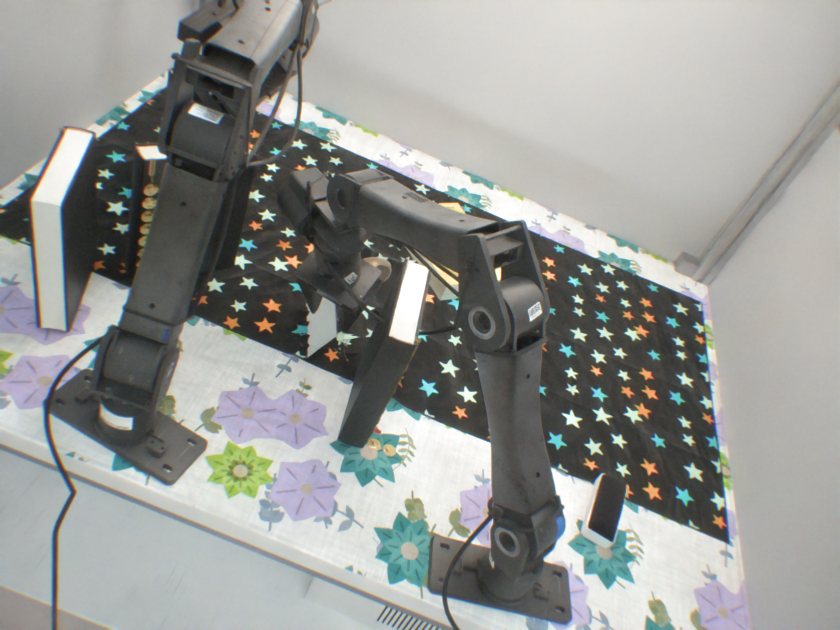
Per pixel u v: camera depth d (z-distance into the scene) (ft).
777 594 3.216
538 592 2.993
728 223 5.078
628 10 4.435
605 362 4.299
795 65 4.413
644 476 3.743
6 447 2.937
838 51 4.316
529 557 2.736
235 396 3.257
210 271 2.801
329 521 2.974
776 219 4.702
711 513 3.715
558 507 2.788
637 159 4.993
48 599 4.023
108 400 2.786
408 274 3.122
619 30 4.515
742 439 4.004
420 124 5.201
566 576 3.124
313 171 3.189
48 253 2.893
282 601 4.431
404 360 2.877
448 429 3.533
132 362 2.663
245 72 2.523
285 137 4.868
